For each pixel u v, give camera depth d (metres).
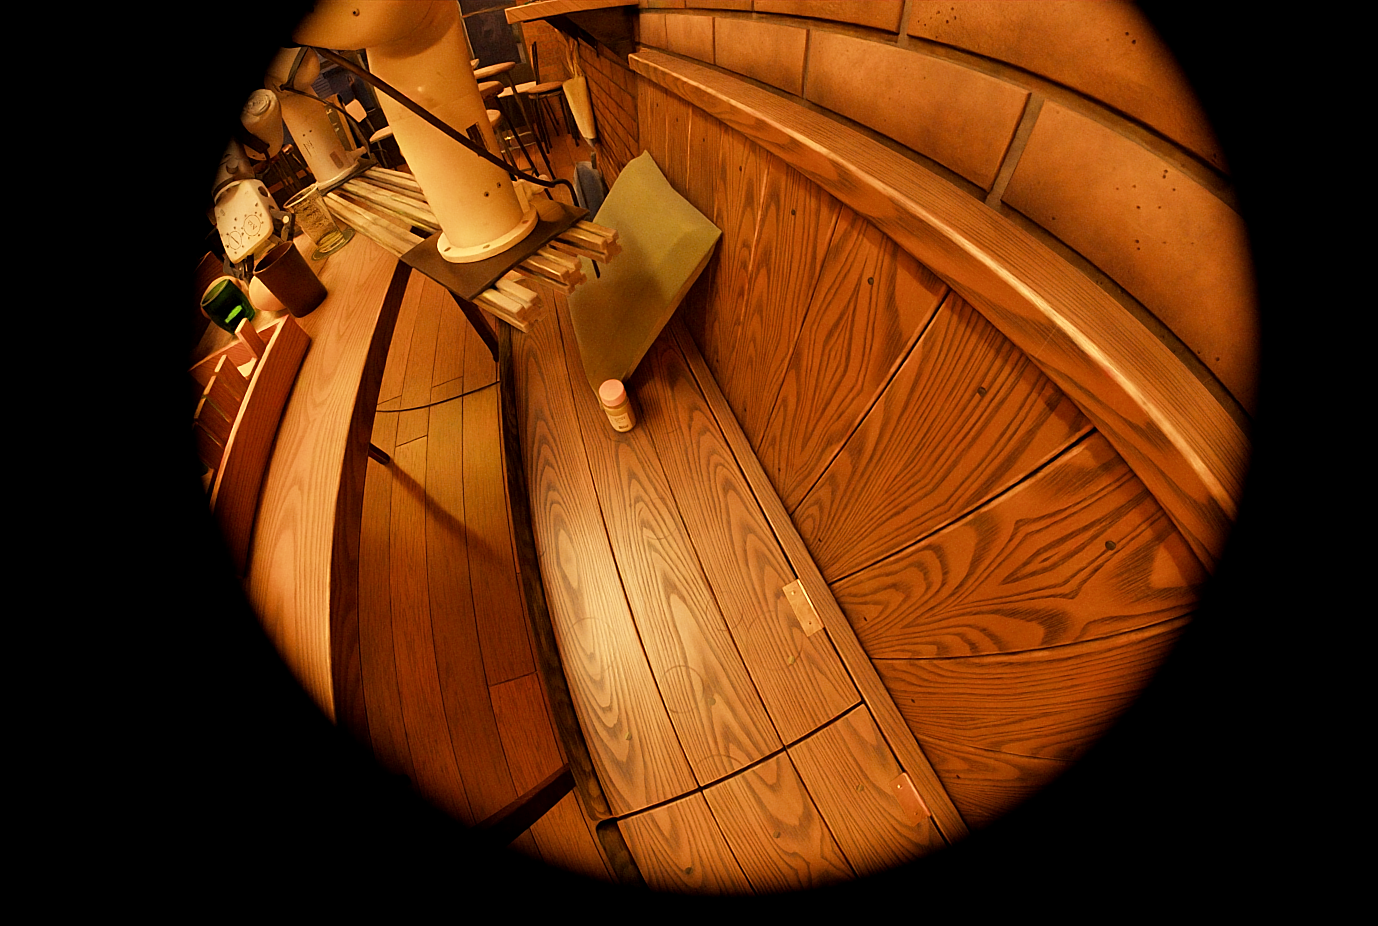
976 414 0.203
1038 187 0.168
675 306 0.570
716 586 0.446
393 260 0.429
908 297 0.232
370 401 0.304
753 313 0.455
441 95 0.245
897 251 0.230
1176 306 0.117
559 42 2.627
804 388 0.388
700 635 0.407
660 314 0.543
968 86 0.180
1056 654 0.161
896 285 0.239
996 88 0.165
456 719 0.571
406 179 0.568
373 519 0.861
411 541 0.836
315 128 0.514
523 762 0.535
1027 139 0.166
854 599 0.393
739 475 0.547
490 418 1.108
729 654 0.392
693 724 0.339
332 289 0.394
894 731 0.322
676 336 0.733
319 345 0.325
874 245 0.247
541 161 2.527
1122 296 0.146
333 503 0.215
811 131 0.271
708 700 0.357
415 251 0.373
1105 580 0.134
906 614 0.305
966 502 0.221
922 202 0.195
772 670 0.379
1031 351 0.153
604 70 1.177
